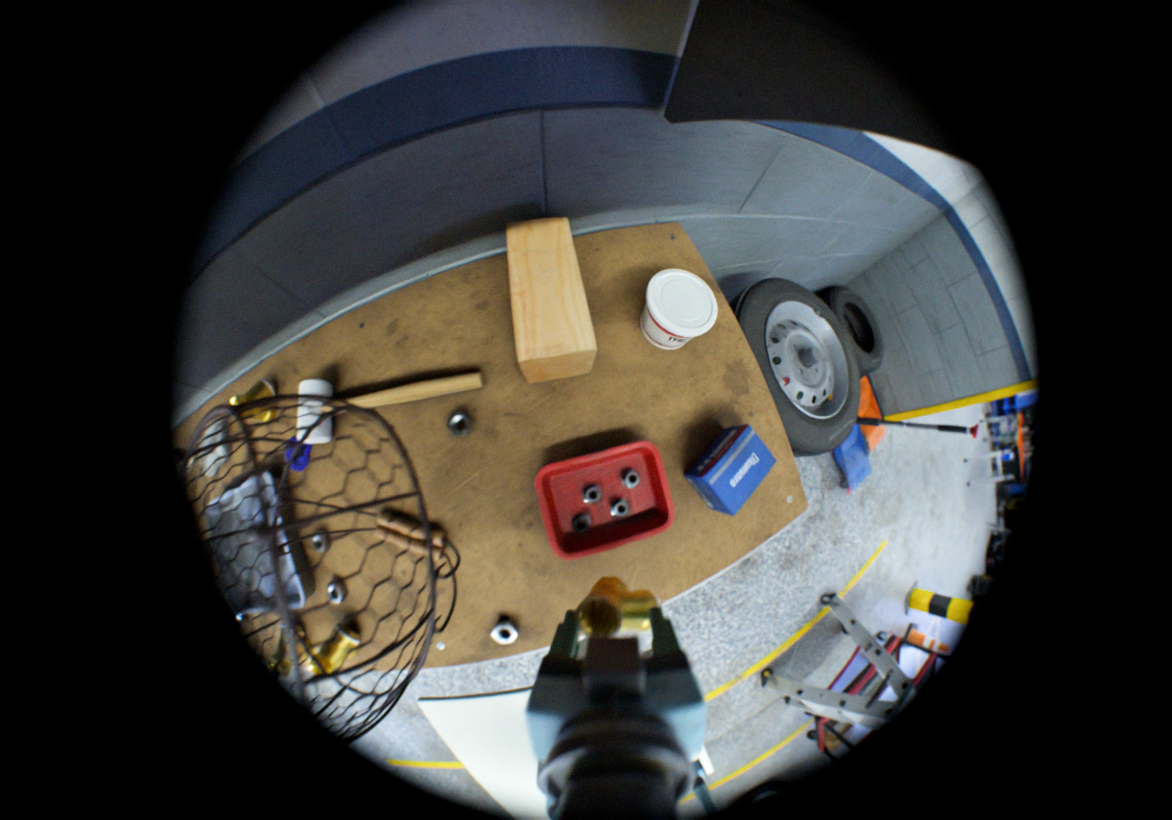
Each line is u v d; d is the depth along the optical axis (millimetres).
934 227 721
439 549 270
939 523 1371
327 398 142
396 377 329
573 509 316
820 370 644
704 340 405
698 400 378
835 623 1066
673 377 382
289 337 304
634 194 385
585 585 295
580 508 317
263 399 87
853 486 1219
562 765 51
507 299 380
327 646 164
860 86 67
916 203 546
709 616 1046
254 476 61
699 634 1015
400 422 315
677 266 437
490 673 843
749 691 917
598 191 358
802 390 612
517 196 317
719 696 904
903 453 1471
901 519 1319
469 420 315
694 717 74
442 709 222
